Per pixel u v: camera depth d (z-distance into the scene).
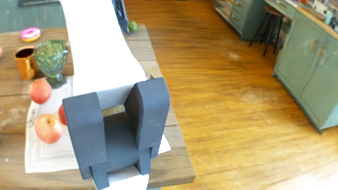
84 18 0.206
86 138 0.186
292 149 1.788
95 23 0.207
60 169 0.540
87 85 0.185
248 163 1.633
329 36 1.709
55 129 0.561
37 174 0.514
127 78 0.200
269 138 1.852
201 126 1.852
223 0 3.840
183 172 0.600
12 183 0.474
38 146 0.576
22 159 0.533
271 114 2.090
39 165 0.533
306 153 1.770
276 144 1.810
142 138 0.226
